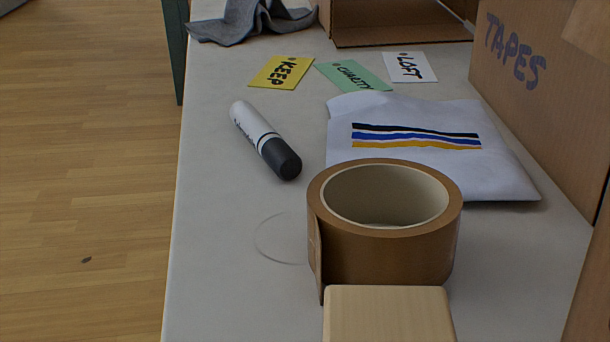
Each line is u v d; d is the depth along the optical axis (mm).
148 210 1824
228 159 517
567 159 461
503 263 399
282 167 476
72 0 3831
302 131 566
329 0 737
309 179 490
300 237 421
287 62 719
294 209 452
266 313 356
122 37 3223
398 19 864
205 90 646
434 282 370
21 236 1705
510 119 563
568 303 367
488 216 446
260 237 421
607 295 279
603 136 411
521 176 463
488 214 448
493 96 601
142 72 2797
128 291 1512
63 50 3033
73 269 1584
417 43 783
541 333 345
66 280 1547
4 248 1657
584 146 436
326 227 353
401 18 869
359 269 354
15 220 1771
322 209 362
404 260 348
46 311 1450
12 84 2648
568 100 455
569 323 315
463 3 845
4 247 1661
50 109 2433
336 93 645
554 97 476
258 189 476
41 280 1546
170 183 1960
